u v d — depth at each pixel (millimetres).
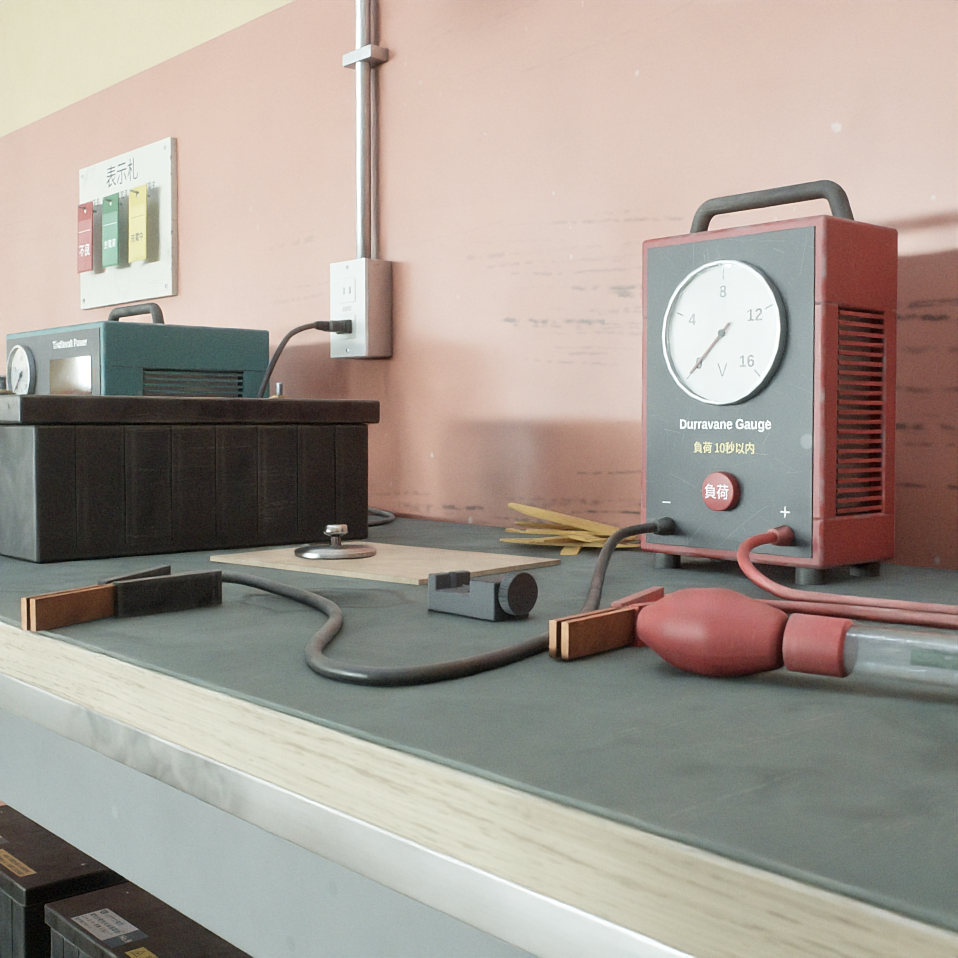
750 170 1122
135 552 1058
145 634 670
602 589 853
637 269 1225
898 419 1017
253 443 1133
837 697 517
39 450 1000
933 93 988
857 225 883
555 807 382
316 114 1640
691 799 377
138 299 2014
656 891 351
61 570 959
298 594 783
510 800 396
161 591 743
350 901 552
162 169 1943
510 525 1373
